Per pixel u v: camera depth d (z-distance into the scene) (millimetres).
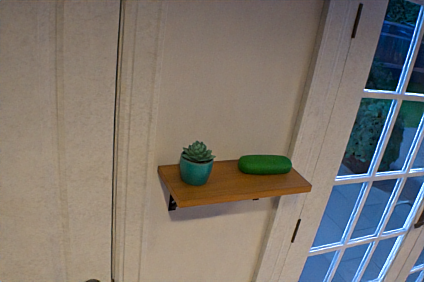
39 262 1110
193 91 987
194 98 999
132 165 1023
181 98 986
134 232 1149
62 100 878
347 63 1108
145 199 1091
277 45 993
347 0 960
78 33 805
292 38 995
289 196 1300
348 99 1188
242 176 1078
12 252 1057
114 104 930
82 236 1112
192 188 998
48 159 951
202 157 975
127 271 1227
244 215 1302
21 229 1028
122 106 928
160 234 1217
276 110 1111
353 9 1005
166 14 827
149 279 1311
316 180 1341
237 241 1361
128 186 1055
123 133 967
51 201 1020
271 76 1041
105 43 839
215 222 1272
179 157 1085
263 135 1145
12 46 769
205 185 1017
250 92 1047
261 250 1427
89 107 911
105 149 988
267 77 1038
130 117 946
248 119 1095
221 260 1386
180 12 859
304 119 1133
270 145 1175
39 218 1030
